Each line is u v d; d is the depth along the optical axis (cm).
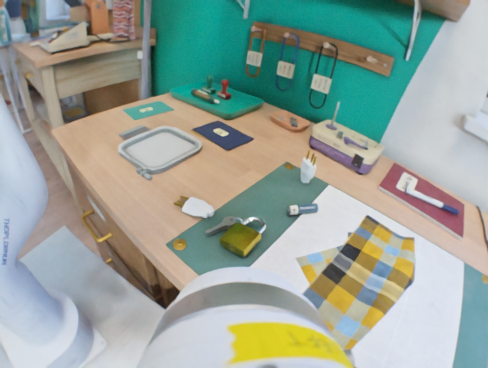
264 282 9.3
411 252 32.4
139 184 41.2
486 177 45.5
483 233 40.1
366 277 30.0
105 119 59.2
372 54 52.7
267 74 76.7
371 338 23.5
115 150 48.4
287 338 5.6
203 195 41.0
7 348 22.0
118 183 40.6
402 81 52.2
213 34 82.8
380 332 24.0
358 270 30.9
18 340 23.6
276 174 47.7
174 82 107.5
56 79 79.1
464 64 40.3
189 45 92.3
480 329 22.9
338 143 52.1
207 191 41.9
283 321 6.6
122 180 41.4
